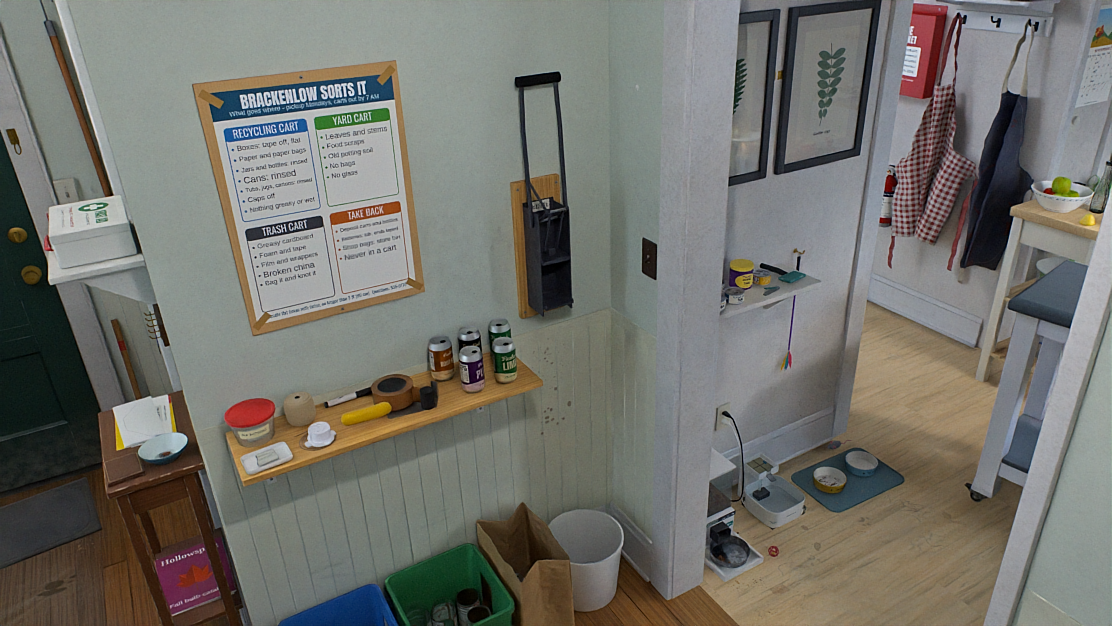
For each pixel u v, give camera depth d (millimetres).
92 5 1564
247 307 1944
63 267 1832
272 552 2256
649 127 2131
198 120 1739
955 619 2607
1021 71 3624
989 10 3679
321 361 2111
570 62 2156
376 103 1917
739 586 2759
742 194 2681
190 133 1741
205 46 1692
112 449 2159
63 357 3252
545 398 2568
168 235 1797
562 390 2593
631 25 2084
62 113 2934
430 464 2428
